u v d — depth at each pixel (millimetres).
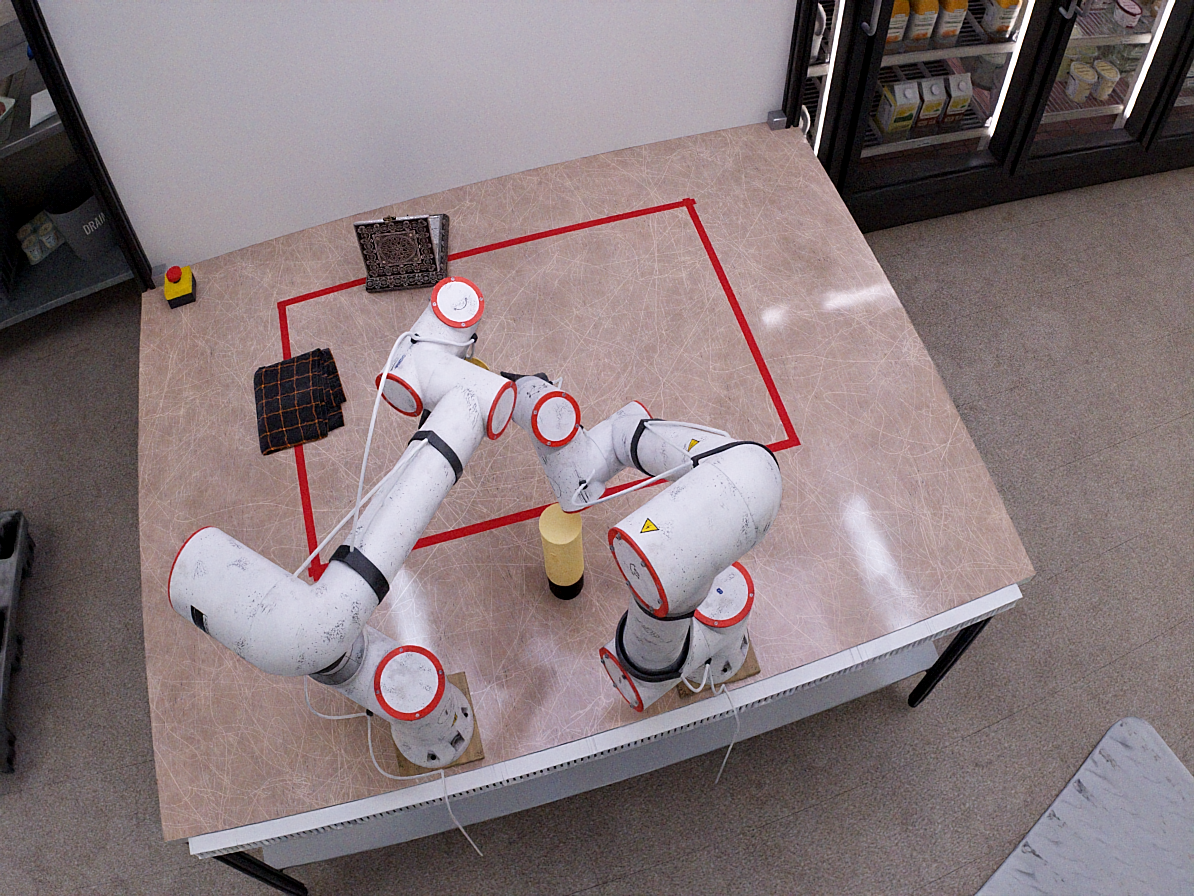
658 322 2055
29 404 2914
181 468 1867
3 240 2844
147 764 2310
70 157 3060
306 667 1054
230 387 1970
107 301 3144
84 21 1545
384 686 1416
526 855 2237
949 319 3093
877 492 1847
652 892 2192
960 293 3153
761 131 2379
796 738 2391
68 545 2642
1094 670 2460
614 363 1999
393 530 1134
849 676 2240
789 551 1783
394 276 2062
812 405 1949
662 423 1381
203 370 1994
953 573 1757
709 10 2060
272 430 1887
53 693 2395
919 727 2397
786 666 1669
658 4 2009
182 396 1959
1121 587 2589
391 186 2196
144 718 2377
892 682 2230
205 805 1516
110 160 1829
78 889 2110
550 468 1460
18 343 3055
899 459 1885
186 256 2130
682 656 1420
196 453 1885
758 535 1129
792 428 1920
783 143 2357
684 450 1195
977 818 2264
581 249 2161
